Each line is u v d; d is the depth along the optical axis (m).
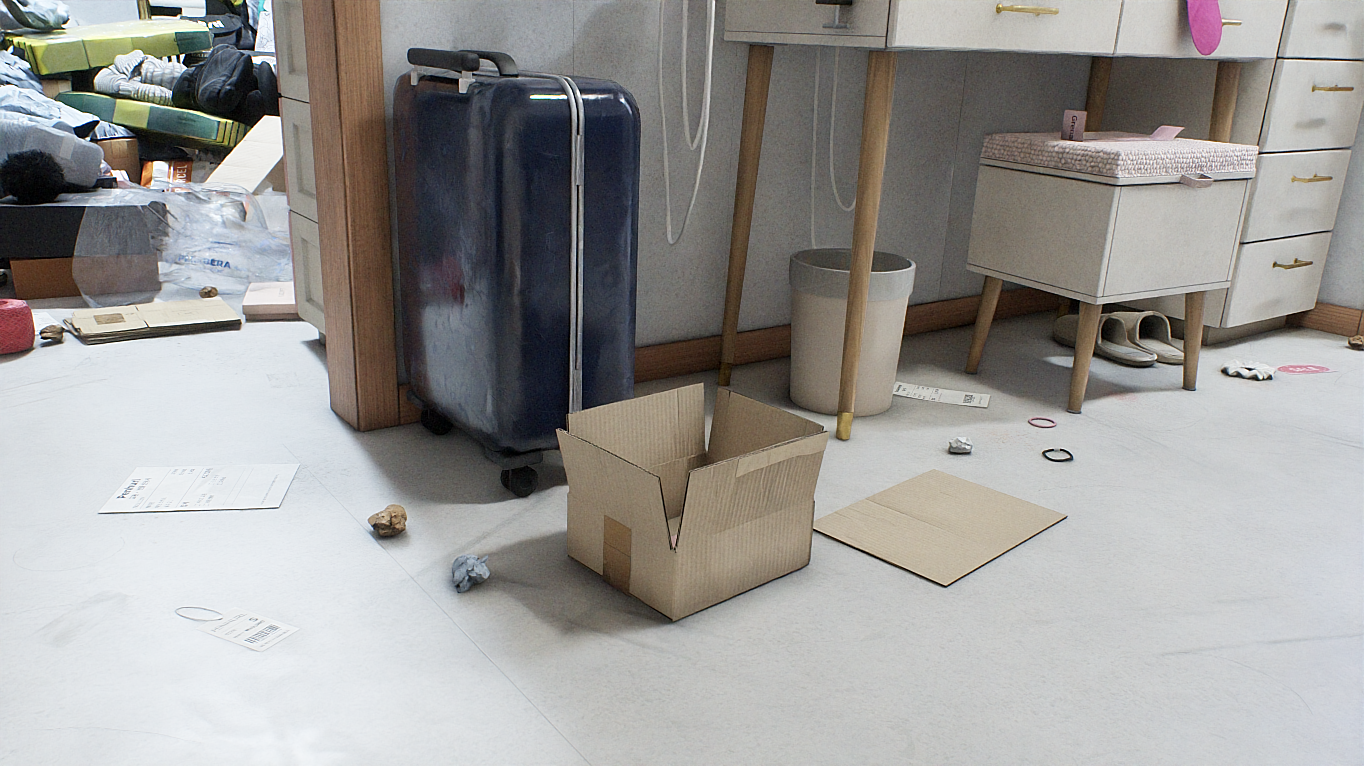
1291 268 2.324
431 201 1.435
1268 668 1.126
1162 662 1.127
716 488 1.129
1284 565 1.356
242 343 2.073
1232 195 1.906
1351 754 0.996
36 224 2.286
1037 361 2.191
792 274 1.809
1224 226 1.920
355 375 1.631
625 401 1.290
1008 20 1.616
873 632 1.156
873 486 1.536
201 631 1.105
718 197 1.946
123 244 2.342
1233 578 1.316
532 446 1.413
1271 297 2.373
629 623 1.151
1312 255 2.430
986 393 1.974
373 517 1.330
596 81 1.353
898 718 1.011
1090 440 1.758
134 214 2.332
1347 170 2.449
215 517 1.354
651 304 1.923
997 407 1.899
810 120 2.025
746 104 1.796
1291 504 1.542
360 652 1.079
